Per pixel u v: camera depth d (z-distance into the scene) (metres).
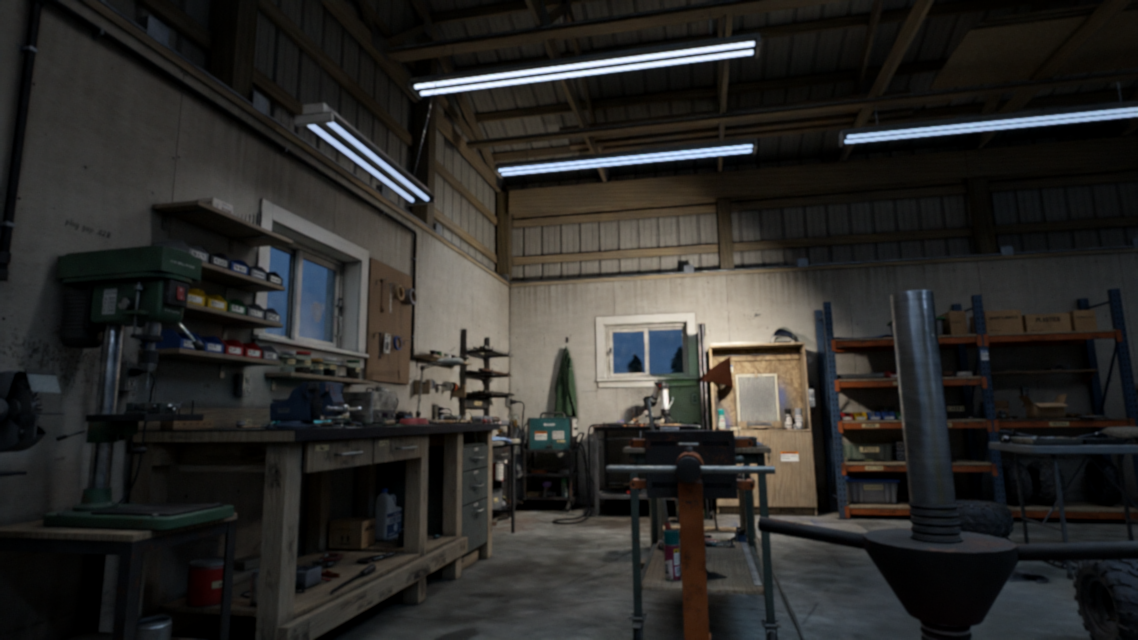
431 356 4.906
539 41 4.916
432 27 5.925
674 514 6.303
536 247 7.741
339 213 4.016
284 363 3.420
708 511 5.989
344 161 4.464
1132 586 2.359
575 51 5.959
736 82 6.462
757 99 6.642
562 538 5.105
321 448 2.507
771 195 7.204
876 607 3.174
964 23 5.734
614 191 7.417
